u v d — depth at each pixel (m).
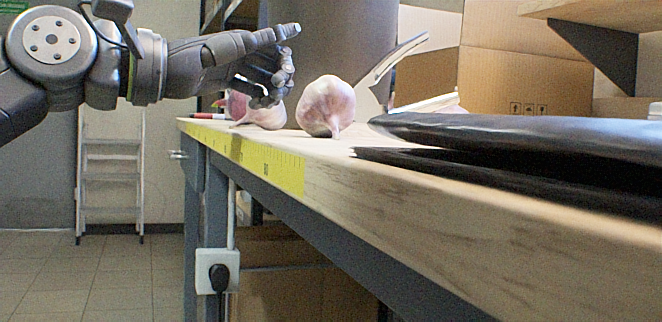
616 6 0.701
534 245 0.111
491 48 0.847
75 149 3.608
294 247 1.407
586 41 0.840
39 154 3.557
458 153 0.225
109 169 3.583
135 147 3.626
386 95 0.719
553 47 0.890
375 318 1.513
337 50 0.651
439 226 0.148
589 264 0.097
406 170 0.189
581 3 0.702
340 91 0.441
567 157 0.129
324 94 0.438
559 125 0.134
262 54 0.474
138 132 3.531
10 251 3.032
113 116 3.556
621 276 0.089
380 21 0.672
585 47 0.841
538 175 0.137
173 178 3.735
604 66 0.859
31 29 0.369
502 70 0.858
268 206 0.504
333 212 0.232
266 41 0.452
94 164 3.546
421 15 1.048
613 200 0.110
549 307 0.106
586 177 0.138
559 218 0.106
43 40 0.370
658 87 0.851
